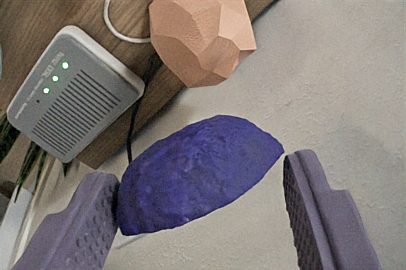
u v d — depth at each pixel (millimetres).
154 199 77
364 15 193
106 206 94
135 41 365
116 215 93
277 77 264
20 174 647
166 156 81
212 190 71
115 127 454
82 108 389
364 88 165
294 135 207
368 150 140
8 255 1458
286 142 210
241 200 215
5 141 725
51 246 67
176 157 79
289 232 159
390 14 163
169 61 245
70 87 371
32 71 370
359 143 149
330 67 207
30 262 61
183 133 88
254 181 73
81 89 372
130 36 366
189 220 72
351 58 190
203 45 194
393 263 83
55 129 414
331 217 55
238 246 187
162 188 76
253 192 210
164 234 267
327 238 51
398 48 146
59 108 392
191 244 229
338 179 151
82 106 387
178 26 214
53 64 353
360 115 159
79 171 660
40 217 752
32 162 760
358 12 201
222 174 73
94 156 494
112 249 328
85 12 348
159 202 75
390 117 134
